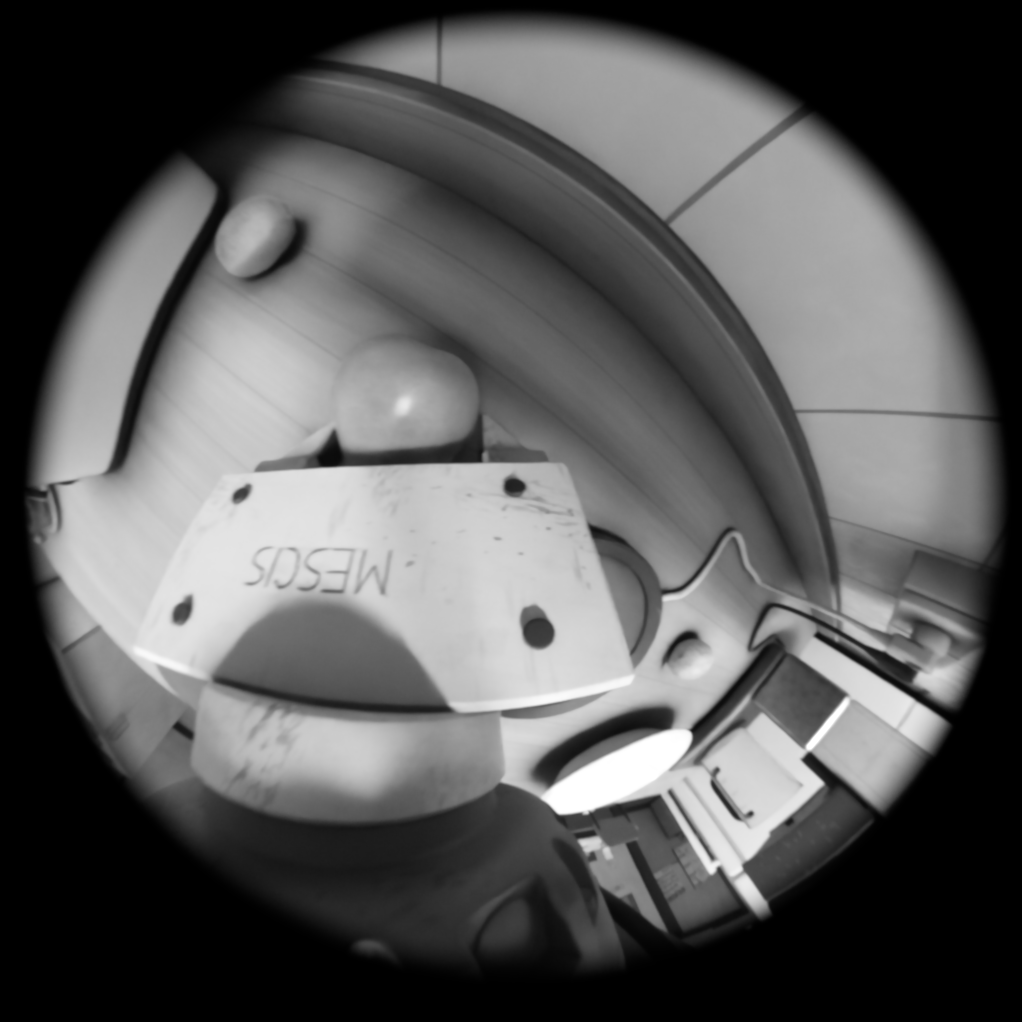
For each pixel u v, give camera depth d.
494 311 0.142
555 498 0.071
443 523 0.062
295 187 0.086
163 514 0.114
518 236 0.132
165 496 0.112
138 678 0.414
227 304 0.099
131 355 0.067
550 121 0.057
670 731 0.223
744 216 0.058
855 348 0.063
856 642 0.148
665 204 0.076
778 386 0.126
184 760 0.697
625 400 0.171
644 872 1.362
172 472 0.112
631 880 1.250
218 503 0.055
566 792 0.257
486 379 0.151
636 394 0.172
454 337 0.142
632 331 0.161
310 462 0.090
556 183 0.084
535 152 0.072
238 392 0.117
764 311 0.092
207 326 0.099
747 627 0.276
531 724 0.225
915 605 0.073
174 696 0.682
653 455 0.184
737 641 0.278
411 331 0.136
